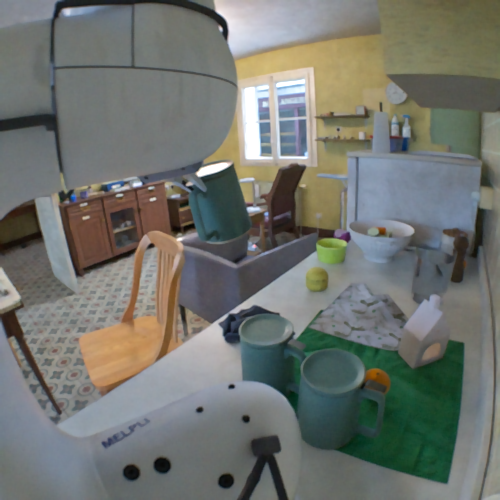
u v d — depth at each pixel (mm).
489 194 817
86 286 2988
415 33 412
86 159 99
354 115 3035
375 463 343
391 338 606
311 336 646
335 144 3475
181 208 4433
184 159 131
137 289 1513
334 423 354
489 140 937
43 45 70
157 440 125
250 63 3738
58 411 1362
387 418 415
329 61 3121
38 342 2019
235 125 4253
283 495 112
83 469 103
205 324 2263
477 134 1311
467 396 419
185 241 1911
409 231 998
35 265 3703
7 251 4502
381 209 1192
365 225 1113
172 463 116
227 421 138
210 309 1682
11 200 93
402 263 974
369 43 2764
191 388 518
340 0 1918
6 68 64
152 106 99
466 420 373
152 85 95
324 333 652
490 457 255
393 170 1107
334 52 3041
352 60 2961
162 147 115
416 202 1092
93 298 2724
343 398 340
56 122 85
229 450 127
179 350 626
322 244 1081
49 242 2983
